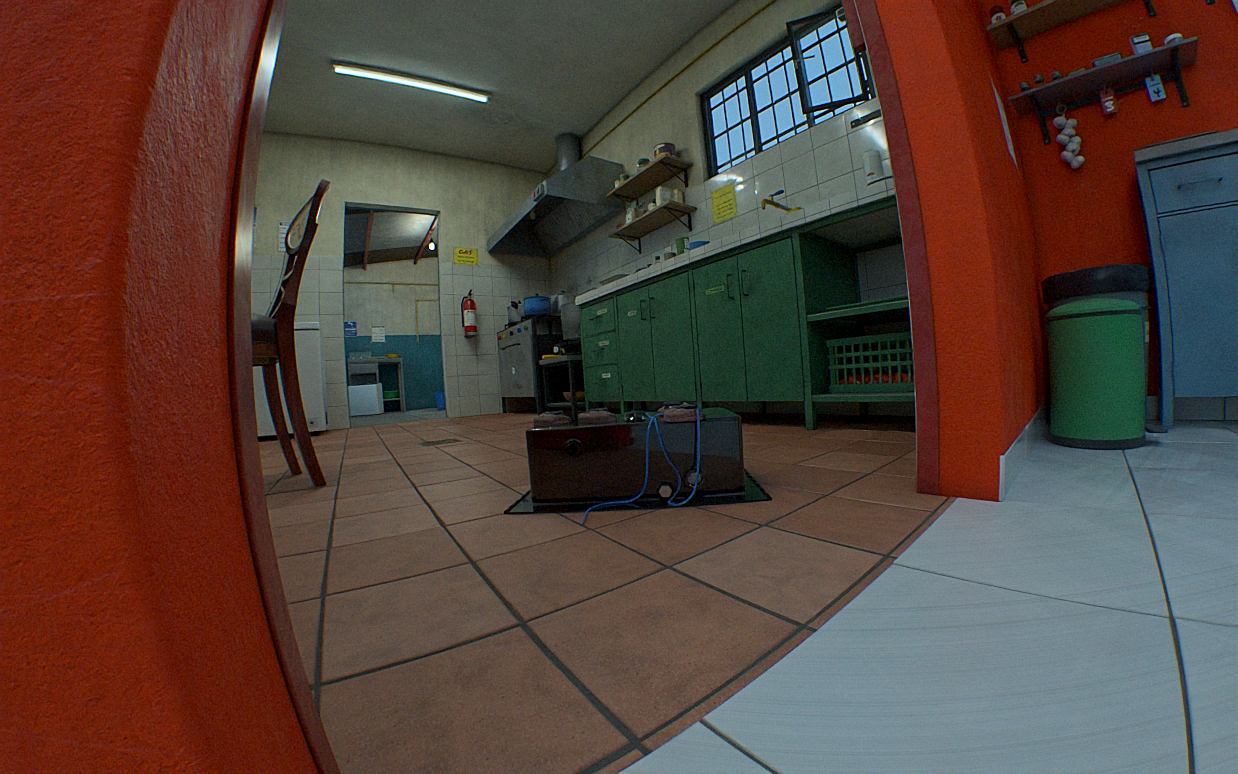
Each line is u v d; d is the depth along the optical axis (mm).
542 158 4220
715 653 350
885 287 1830
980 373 634
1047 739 185
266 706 120
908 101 669
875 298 1874
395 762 225
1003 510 577
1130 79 910
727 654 347
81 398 58
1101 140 1056
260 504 172
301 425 1061
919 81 645
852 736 234
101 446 61
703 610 426
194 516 99
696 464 836
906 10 630
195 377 112
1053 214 1248
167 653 67
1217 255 719
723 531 654
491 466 1333
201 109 99
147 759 56
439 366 7139
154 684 62
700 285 2058
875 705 258
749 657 339
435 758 233
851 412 2017
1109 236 1098
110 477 62
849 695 273
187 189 99
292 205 3055
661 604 445
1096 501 530
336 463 1506
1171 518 407
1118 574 332
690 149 2758
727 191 2532
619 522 733
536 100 3228
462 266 4009
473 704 291
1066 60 1080
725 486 835
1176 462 607
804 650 337
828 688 285
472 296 3990
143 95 63
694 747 244
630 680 321
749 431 1745
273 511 831
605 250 3687
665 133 2945
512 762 235
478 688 311
